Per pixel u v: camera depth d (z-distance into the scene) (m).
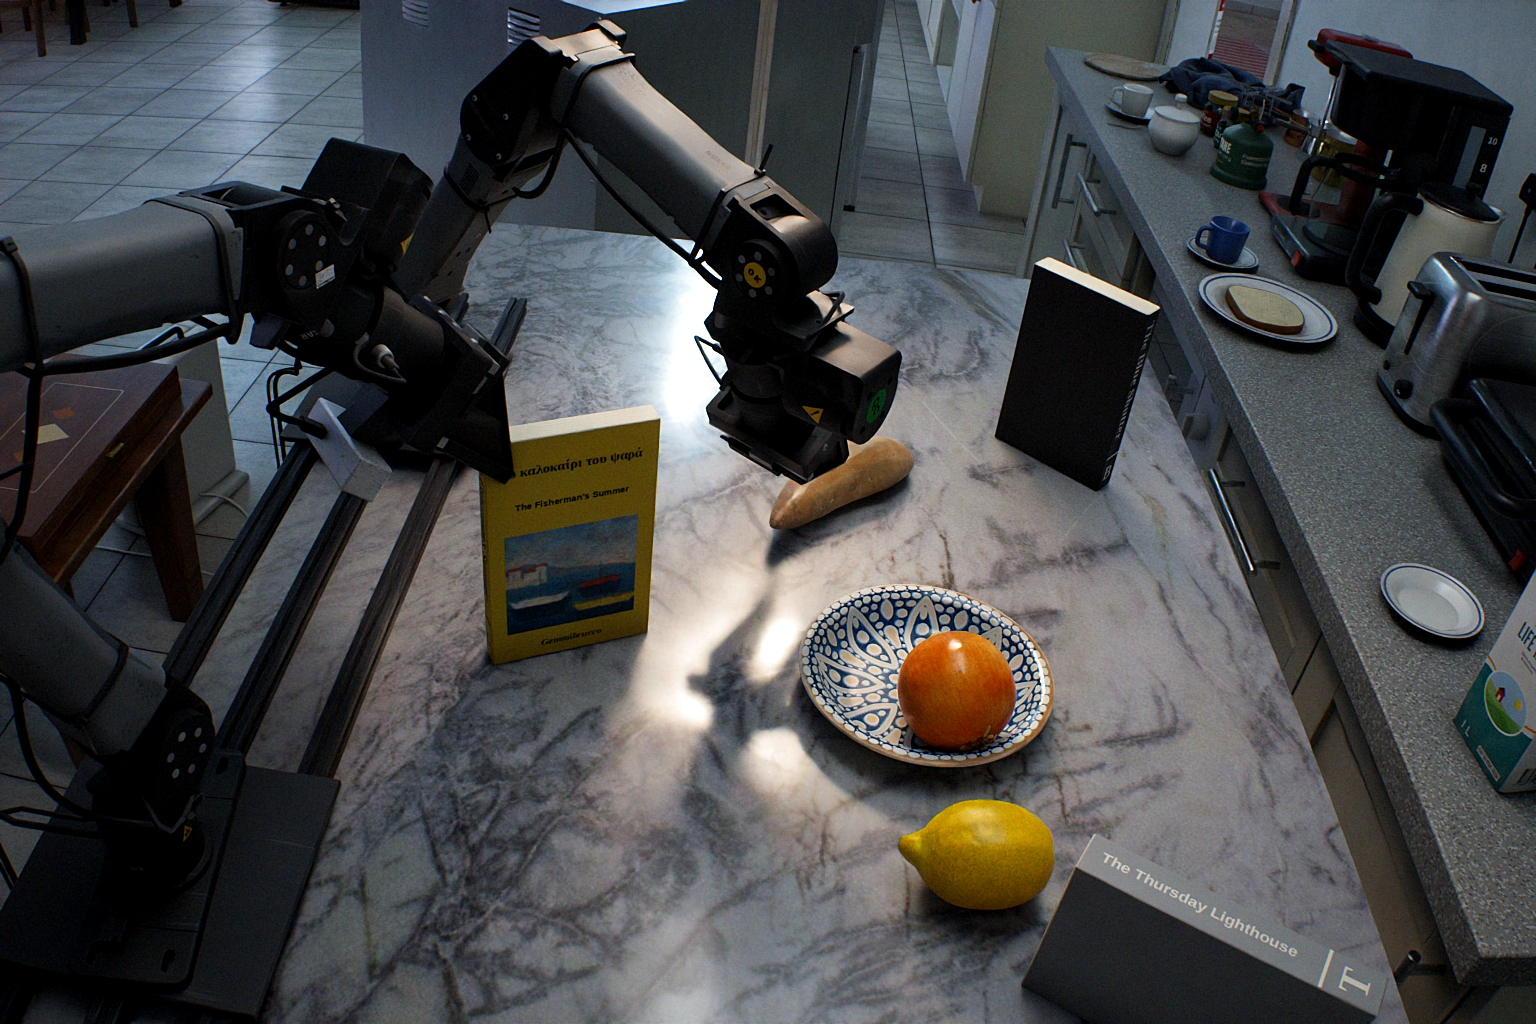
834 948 0.746
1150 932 0.648
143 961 0.633
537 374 1.288
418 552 1.015
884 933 0.759
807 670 0.915
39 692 0.547
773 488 1.159
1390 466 1.301
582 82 0.844
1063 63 2.610
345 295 0.689
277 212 0.603
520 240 1.562
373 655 0.895
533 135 0.898
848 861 0.806
